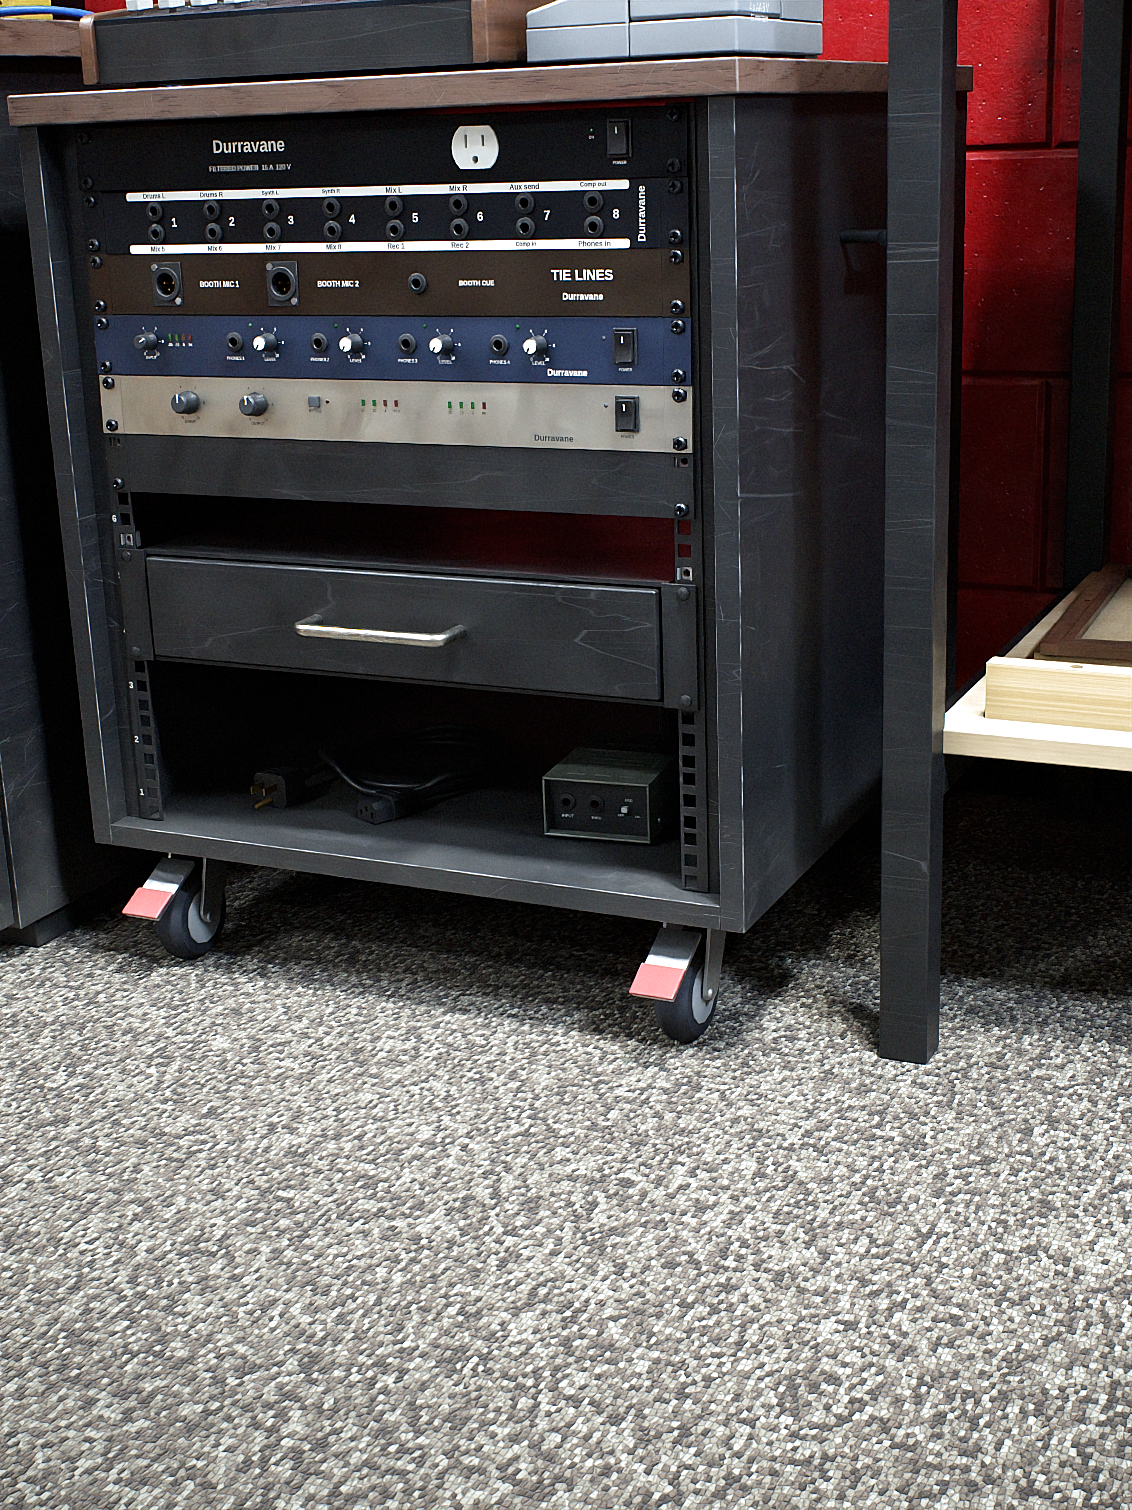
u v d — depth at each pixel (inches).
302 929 68.71
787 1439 41.18
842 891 70.20
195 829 64.03
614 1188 51.17
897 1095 55.44
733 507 52.66
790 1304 45.86
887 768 55.13
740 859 55.39
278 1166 52.92
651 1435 41.47
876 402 62.33
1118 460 74.27
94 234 59.67
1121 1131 53.02
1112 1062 56.86
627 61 55.38
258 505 70.65
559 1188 51.27
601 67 50.78
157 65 57.13
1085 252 70.56
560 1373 43.65
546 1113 55.20
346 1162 52.99
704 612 54.78
